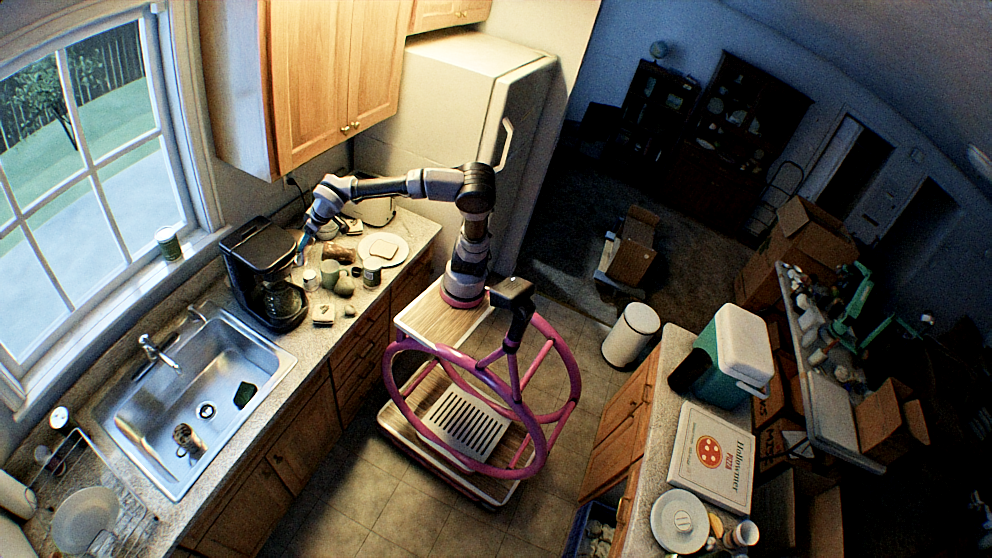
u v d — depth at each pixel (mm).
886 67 1319
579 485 2120
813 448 2600
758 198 4572
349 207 1826
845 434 1766
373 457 1985
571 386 1640
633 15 3904
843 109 3442
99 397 967
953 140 1665
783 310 3345
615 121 4349
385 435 2056
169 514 833
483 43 1866
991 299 3378
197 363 1300
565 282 3306
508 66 1629
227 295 1405
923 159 3164
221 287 1422
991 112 554
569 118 4993
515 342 1100
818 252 2817
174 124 1029
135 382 1048
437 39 1753
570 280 3332
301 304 1416
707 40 3744
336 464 1906
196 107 1015
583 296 3231
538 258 3439
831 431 1764
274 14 827
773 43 3433
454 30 1977
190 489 906
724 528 1180
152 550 744
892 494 2355
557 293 3187
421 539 1748
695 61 3945
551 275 3319
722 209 4450
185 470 1073
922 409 2503
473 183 987
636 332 2518
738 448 1384
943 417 2528
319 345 1368
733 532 1103
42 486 643
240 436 1067
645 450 1386
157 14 773
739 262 4263
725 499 1219
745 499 1228
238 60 912
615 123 4492
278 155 1118
